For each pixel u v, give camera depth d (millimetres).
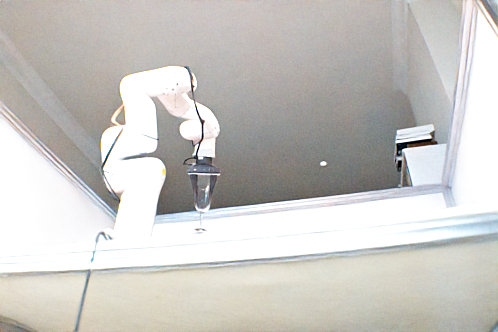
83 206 2293
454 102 1653
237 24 3536
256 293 1183
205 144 1652
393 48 3659
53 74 4044
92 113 4497
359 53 3733
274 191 5632
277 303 1253
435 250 928
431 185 2179
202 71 3978
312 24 3506
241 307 1296
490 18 1104
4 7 3413
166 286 1163
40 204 1964
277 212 2384
